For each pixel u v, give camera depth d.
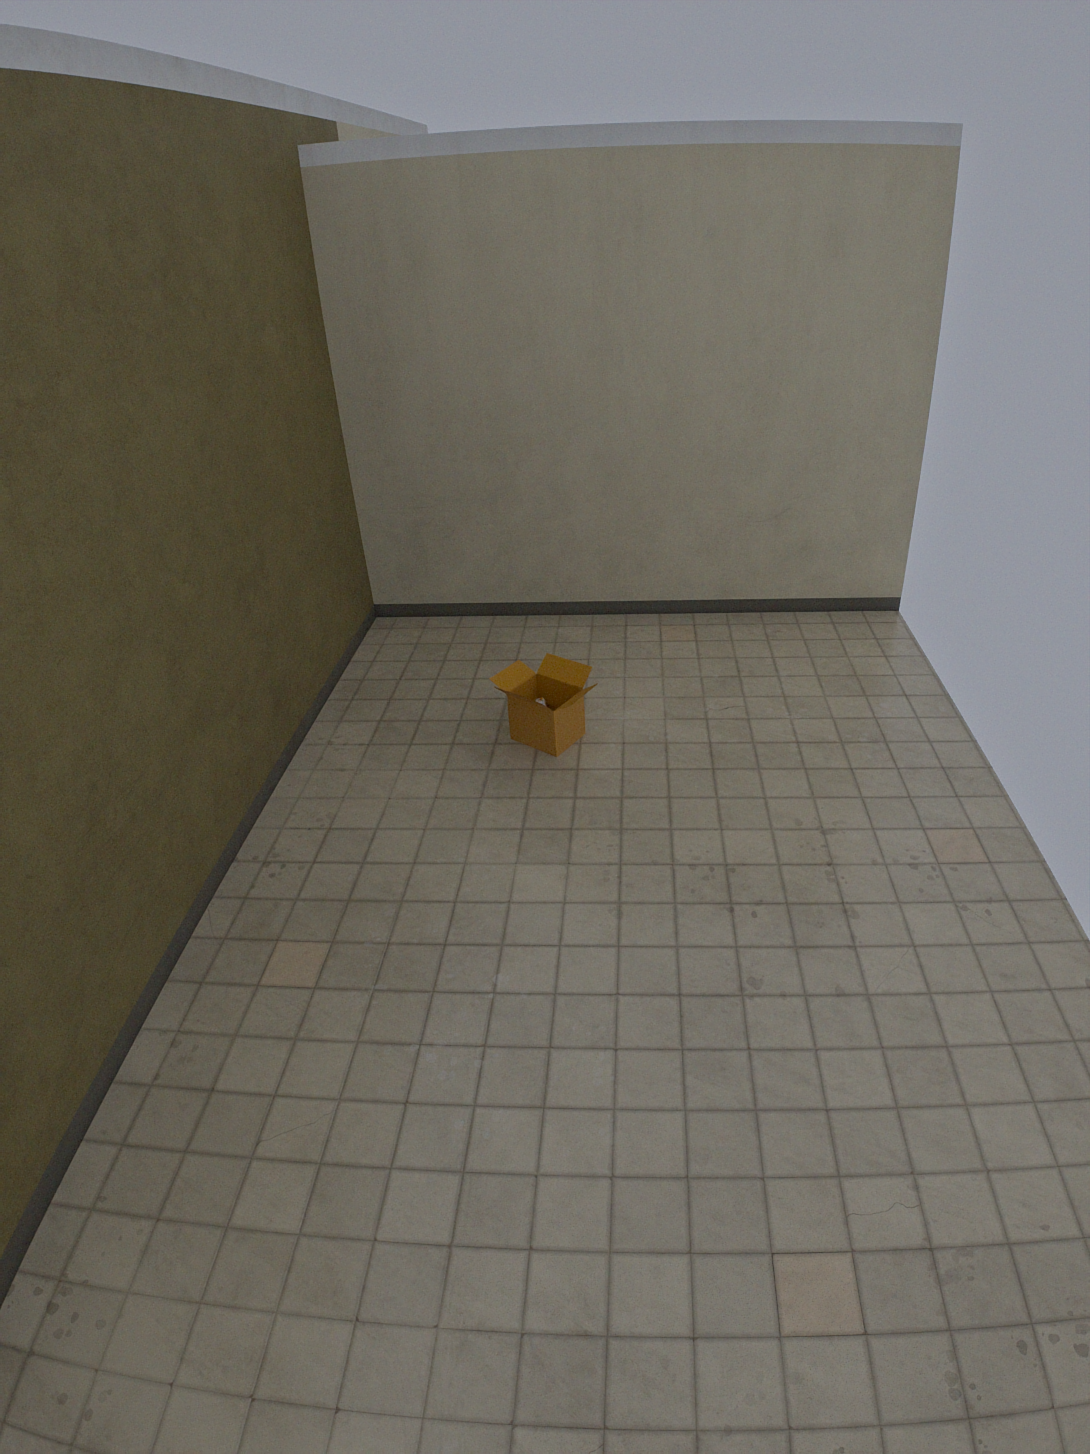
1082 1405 1.583
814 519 4.674
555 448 4.527
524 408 4.424
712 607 4.980
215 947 2.878
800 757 3.728
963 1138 2.190
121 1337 1.778
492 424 4.474
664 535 4.759
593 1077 2.417
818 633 4.731
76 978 2.272
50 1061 2.131
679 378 4.313
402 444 4.548
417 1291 1.907
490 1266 1.960
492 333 4.234
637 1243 2.001
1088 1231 1.934
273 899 3.077
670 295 4.107
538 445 4.523
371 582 4.985
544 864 3.196
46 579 2.189
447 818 3.449
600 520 4.728
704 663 4.482
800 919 2.914
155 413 2.716
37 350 2.115
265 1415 1.652
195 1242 1.997
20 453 2.071
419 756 3.834
